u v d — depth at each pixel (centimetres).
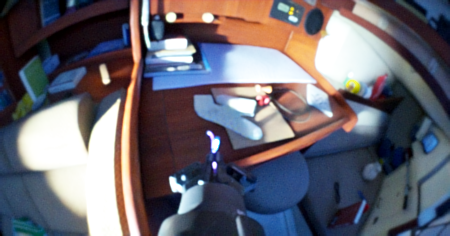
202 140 35.5
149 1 33.5
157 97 42.4
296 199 47.1
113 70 42.0
